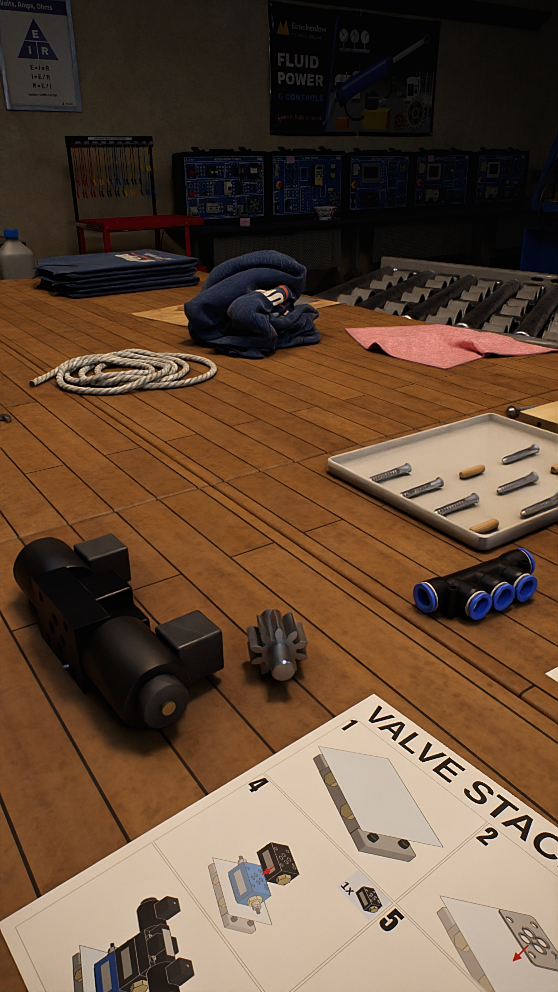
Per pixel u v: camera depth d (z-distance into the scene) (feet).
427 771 1.168
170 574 1.743
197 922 0.942
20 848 1.050
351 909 0.955
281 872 1.006
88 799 1.129
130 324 4.462
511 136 23.696
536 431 2.513
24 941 0.922
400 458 2.374
